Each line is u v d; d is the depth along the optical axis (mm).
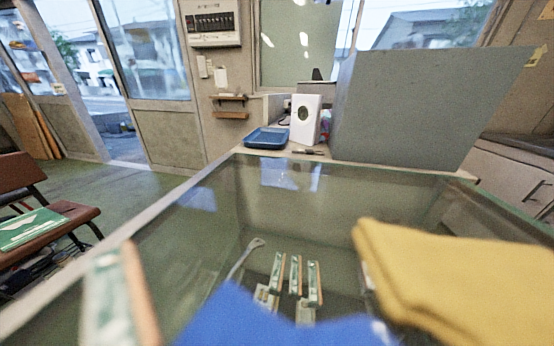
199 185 260
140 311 86
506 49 218
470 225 1090
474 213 231
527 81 988
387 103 277
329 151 395
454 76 242
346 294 525
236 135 1627
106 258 112
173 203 210
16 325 98
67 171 2097
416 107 270
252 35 1239
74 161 2383
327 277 509
